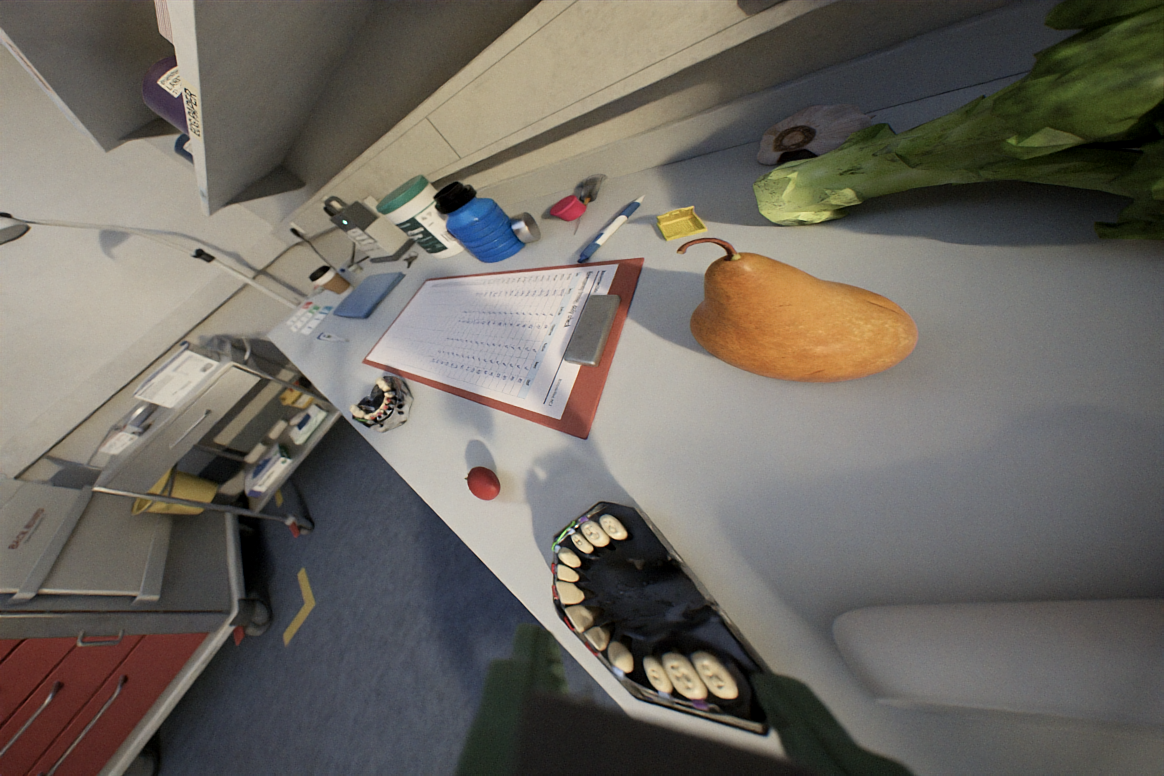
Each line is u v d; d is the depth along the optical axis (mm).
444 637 778
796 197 203
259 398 1649
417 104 487
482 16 340
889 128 178
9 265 1148
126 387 1351
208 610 975
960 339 141
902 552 112
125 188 1307
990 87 216
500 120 386
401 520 1080
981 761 84
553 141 434
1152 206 109
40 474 1227
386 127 566
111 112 621
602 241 332
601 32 266
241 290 1568
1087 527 98
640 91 333
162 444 1009
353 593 992
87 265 1260
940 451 123
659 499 161
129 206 1317
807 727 62
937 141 145
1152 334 115
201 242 1464
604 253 324
